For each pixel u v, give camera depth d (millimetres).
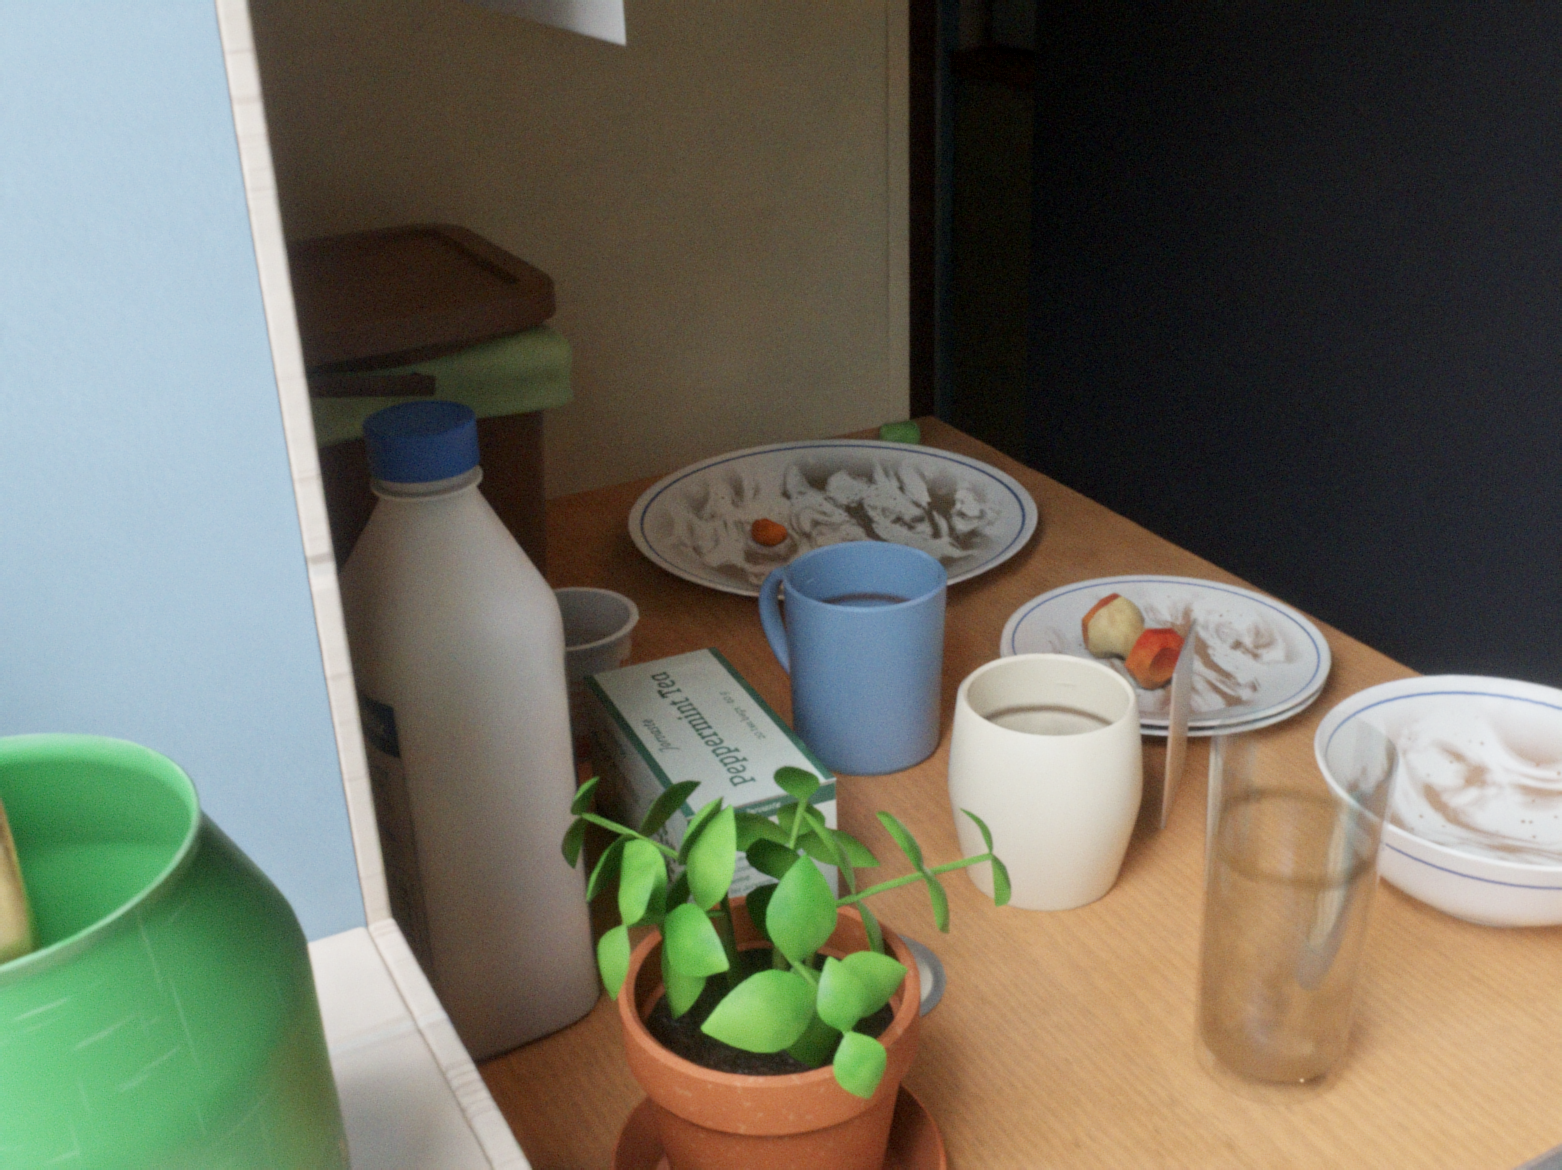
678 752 740
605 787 809
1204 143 1212
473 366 888
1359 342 1127
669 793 581
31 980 273
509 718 621
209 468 417
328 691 455
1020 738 712
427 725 606
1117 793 726
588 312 1170
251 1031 299
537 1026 680
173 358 403
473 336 880
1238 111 1175
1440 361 1070
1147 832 805
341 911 481
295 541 434
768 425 1272
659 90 1135
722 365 1235
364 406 872
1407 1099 638
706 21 1132
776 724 759
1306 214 1142
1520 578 1054
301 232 1058
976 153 3125
